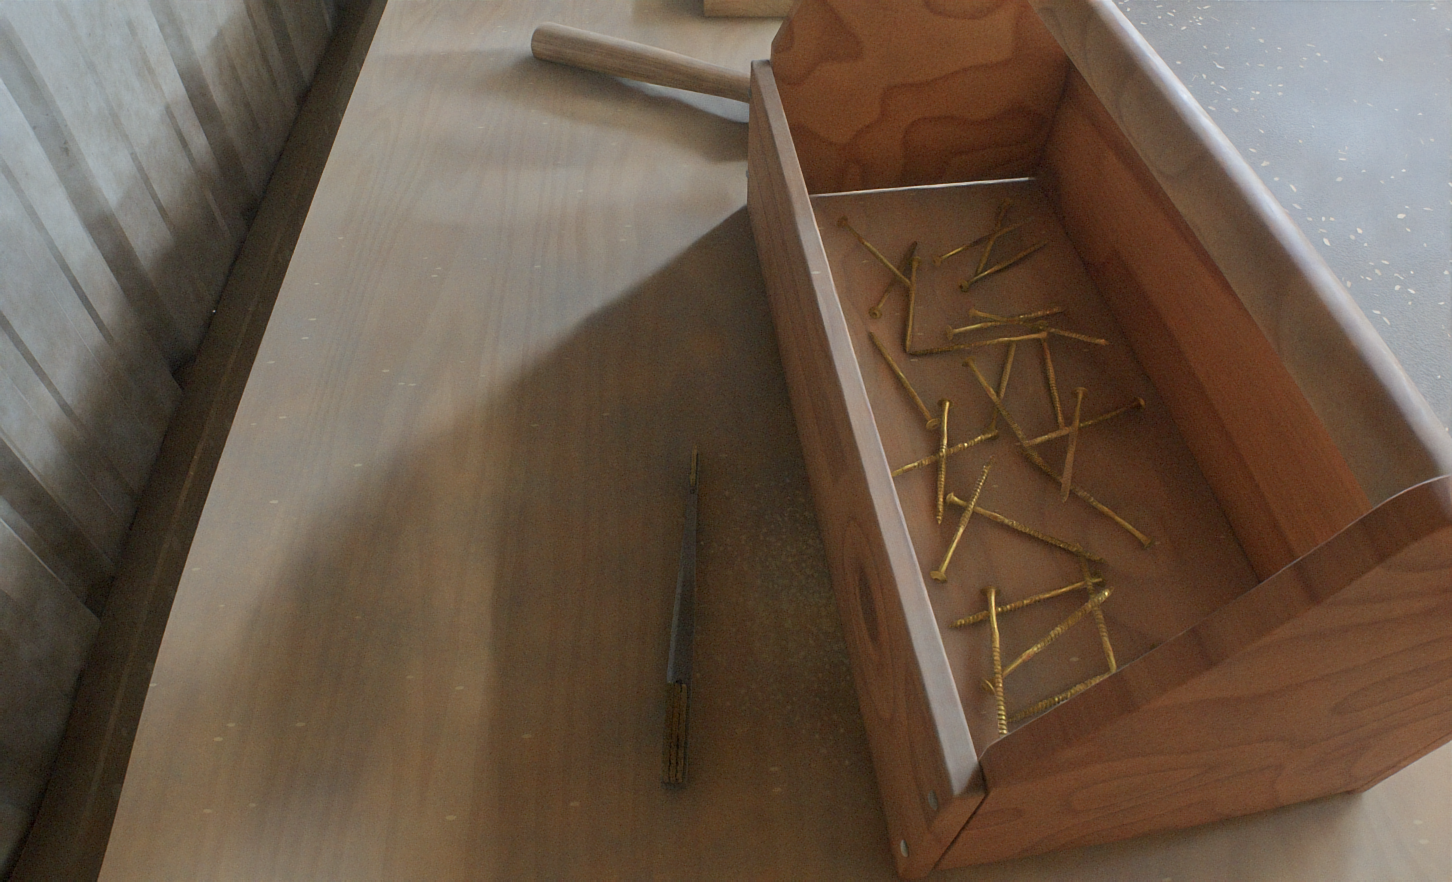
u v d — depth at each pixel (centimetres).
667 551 46.3
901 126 60.3
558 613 44.1
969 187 64.3
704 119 72.0
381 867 36.7
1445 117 118.5
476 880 36.5
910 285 56.4
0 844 53.3
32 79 60.1
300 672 42.1
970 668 41.1
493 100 73.6
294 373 54.2
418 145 69.5
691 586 43.8
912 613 32.1
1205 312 46.7
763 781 39.1
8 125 57.0
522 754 39.8
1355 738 30.2
